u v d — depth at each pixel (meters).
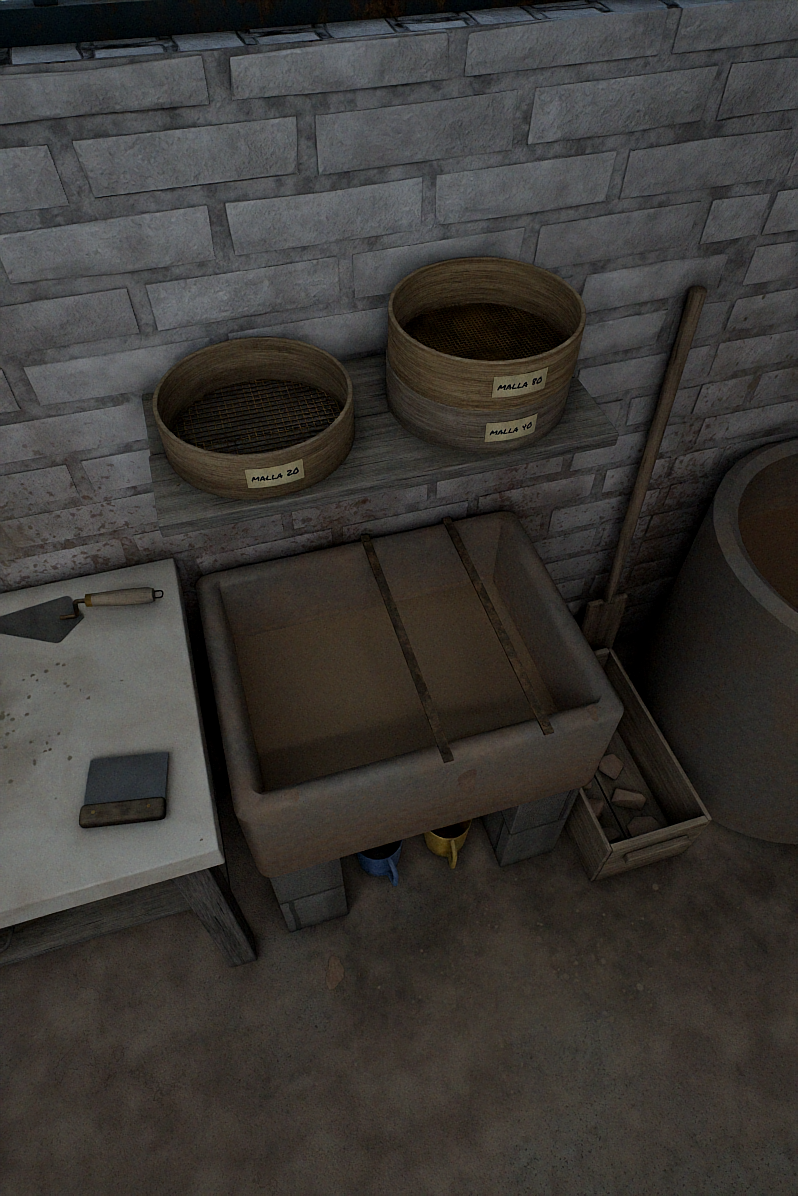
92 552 1.398
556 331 1.155
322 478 1.056
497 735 1.278
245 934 1.571
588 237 1.205
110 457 1.254
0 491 1.243
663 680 1.850
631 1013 1.643
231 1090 1.552
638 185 1.162
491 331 1.240
